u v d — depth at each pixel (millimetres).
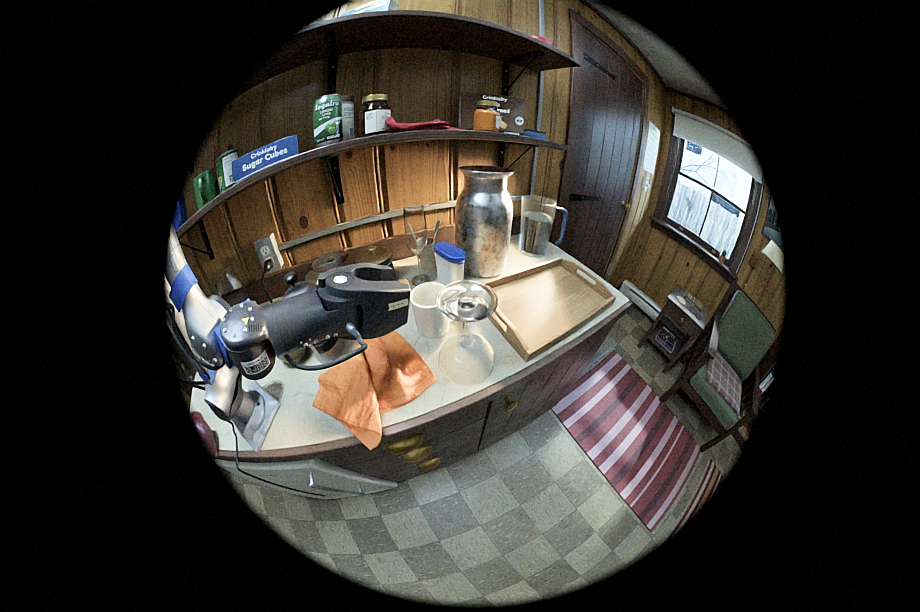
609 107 704
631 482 677
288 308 182
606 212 1186
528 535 557
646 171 1175
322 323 213
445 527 604
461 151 607
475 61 413
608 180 1022
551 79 530
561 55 314
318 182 449
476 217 523
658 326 1485
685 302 1118
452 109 505
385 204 601
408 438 372
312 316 202
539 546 490
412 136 350
